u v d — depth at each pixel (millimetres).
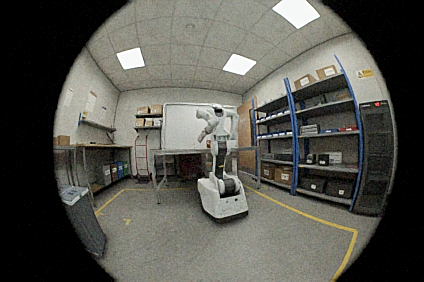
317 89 1013
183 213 1077
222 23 837
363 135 405
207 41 1213
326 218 583
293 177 1361
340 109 791
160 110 2263
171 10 407
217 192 962
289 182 1503
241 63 1862
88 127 810
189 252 509
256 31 959
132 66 1238
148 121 2147
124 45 607
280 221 832
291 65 1517
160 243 527
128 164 2081
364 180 331
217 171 1314
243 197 1024
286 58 1473
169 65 1667
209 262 431
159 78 2027
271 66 1849
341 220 413
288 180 1525
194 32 966
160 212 1009
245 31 989
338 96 771
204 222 939
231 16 696
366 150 347
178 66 1775
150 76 1830
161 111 2277
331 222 486
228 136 1248
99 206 553
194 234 737
